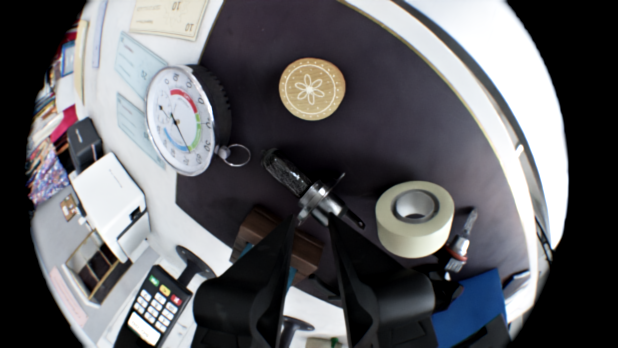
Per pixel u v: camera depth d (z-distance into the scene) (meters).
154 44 0.130
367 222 0.161
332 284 0.231
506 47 0.084
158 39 0.126
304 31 0.101
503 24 0.066
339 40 0.098
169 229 0.325
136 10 0.106
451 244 0.123
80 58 0.206
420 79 0.093
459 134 0.098
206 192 0.211
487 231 0.120
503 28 0.070
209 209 0.227
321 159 0.145
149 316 0.183
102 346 0.644
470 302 0.127
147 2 0.100
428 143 0.111
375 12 0.080
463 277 0.159
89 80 0.207
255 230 0.168
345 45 0.099
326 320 0.321
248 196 0.190
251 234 0.168
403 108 0.107
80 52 0.194
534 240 0.088
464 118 0.091
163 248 0.429
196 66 0.125
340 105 0.120
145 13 0.109
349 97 0.116
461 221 0.128
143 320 0.176
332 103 0.098
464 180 0.111
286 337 0.346
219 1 0.098
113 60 0.157
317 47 0.104
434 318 0.145
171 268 2.215
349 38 0.095
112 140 0.259
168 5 0.103
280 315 0.075
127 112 0.197
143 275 1.870
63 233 1.154
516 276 0.115
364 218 0.160
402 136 0.116
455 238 0.122
